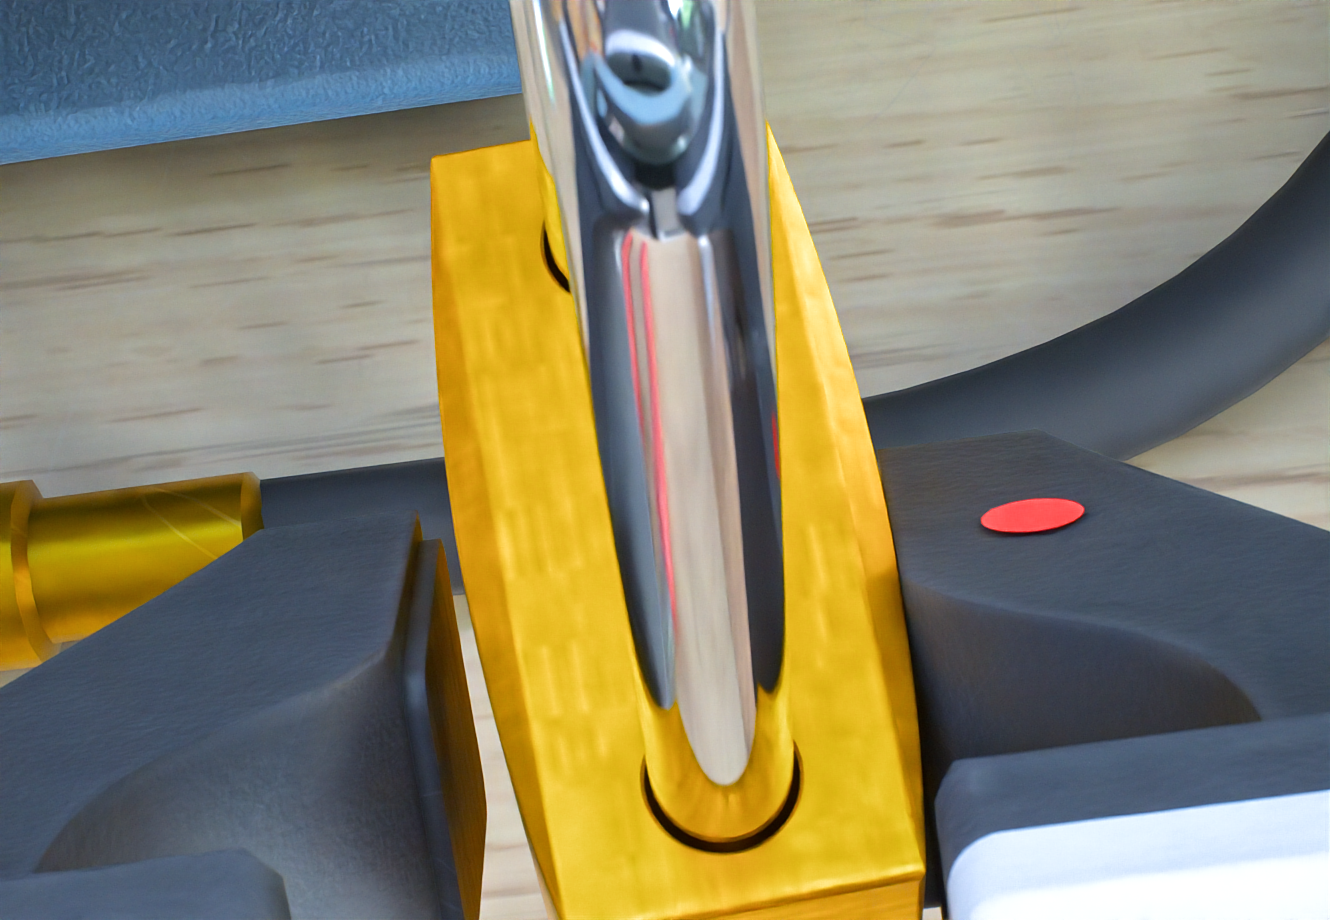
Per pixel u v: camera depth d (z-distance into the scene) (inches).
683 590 5.40
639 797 6.61
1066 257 13.97
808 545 6.78
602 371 4.78
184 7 13.94
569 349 6.95
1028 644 6.49
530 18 4.17
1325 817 4.63
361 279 14.28
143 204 14.45
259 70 13.85
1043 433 7.46
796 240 7.03
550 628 6.74
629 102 4.15
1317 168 13.43
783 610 5.73
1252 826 4.63
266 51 13.86
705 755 6.10
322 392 14.19
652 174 4.23
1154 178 14.01
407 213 14.32
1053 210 14.02
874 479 6.89
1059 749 4.91
